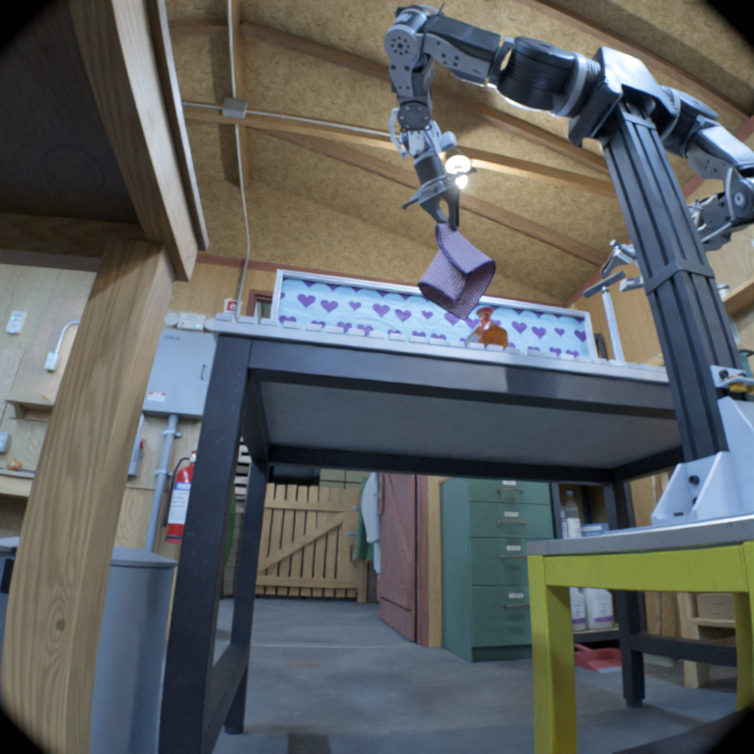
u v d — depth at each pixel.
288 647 2.086
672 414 0.760
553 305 3.280
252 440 1.016
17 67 0.350
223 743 0.914
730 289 1.854
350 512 4.831
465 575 2.051
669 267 0.515
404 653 2.058
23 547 0.367
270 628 2.615
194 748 0.437
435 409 0.921
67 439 0.412
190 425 2.414
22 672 0.326
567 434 1.068
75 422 0.420
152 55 0.355
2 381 2.281
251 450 1.114
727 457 0.408
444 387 0.672
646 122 0.621
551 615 0.452
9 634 0.336
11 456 2.159
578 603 2.106
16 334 2.408
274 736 0.987
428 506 2.514
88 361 0.446
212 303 2.737
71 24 0.321
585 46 1.842
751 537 0.243
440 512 2.497
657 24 1.632
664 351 0.516
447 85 2.235
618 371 0.734
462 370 0.688
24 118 0.409
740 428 0.403
